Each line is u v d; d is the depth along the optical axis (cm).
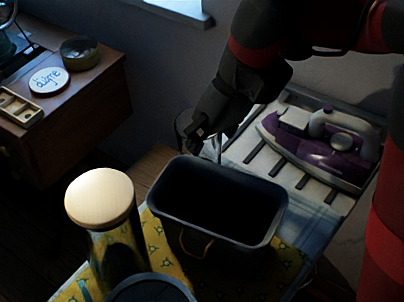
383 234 37.9
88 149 159.4
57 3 171.8
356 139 99.8
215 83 80.6
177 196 92.8
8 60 158.9
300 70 120.9
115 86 157.3
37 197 202.4
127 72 170.0
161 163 164.8
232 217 92.8
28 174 149.5
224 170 87.5
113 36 162.4
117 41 162.7
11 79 152.2
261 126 110.9
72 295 89.6
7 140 142.7
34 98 144.8
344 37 69.2
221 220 95.1
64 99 142.9
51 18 180.3
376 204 39.2
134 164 165.9
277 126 105.6
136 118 184.7
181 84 154.7
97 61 152.1
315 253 89.8
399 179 35.6
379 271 39.2
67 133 148.7
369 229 40.3
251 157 108.3
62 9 172.1
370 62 107.0
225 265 88.0
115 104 160.9
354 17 67.9
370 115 114.1
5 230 208.5
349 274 158.5
